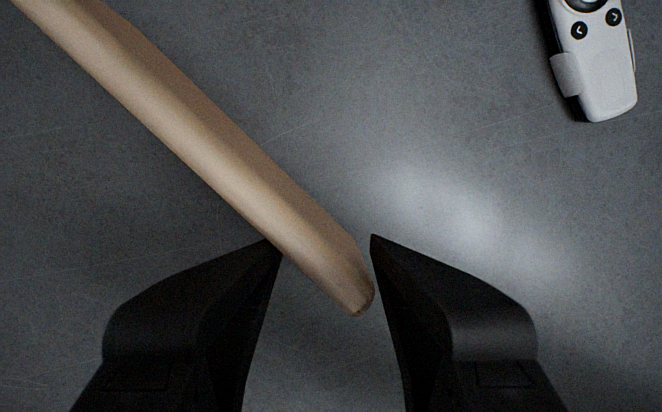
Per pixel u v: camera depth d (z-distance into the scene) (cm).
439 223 21.8
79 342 21.5
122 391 6.1
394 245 12.4
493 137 21.3
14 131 19.7
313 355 22.4
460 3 20.2
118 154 20.2
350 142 20.9
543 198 22.0
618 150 21.9
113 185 20.4
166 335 6.7
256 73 20.1
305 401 22.8
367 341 22.5
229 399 9.3
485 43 20.6
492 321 7.1
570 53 19.3
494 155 21.5
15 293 20.9
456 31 20.4
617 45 19.3
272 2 19.6
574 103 20.5
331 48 20.1
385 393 23.1
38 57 19.3
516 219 22.1
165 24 19.5
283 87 20.2
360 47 20.2
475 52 20.6
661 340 23.7
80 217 20.5
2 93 19.4
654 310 23.4
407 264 10.3
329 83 20.4
